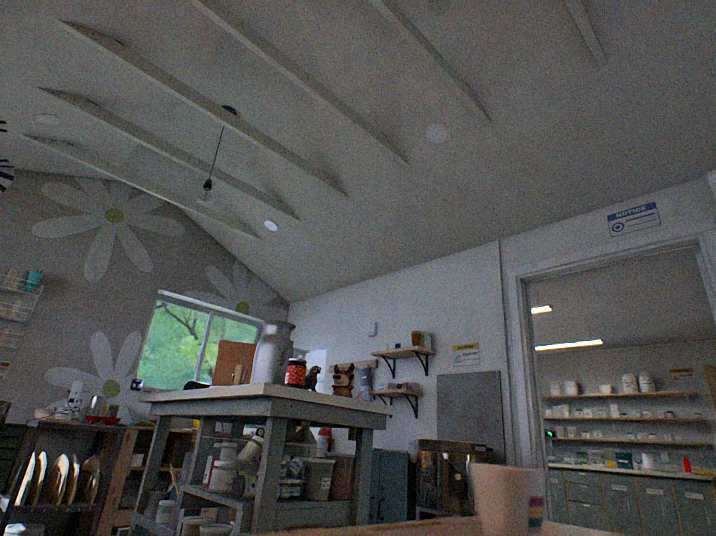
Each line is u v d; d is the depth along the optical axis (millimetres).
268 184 3407
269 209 3640
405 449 2976
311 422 2046
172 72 2498
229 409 1591
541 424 2451
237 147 3212
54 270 3233
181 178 3695
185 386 2235
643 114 2084
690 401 4936
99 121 2621
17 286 2981
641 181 2338
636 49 1897
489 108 2326
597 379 5723
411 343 3269
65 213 3382
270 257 4196
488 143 2483
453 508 2185
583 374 5871
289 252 4019
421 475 2340
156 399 2069
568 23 1912
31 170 3281
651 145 2179
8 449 2083
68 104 2503
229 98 2781
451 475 2250
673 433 4949
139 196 3845
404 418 3074
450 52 2179
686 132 2078
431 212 3033
